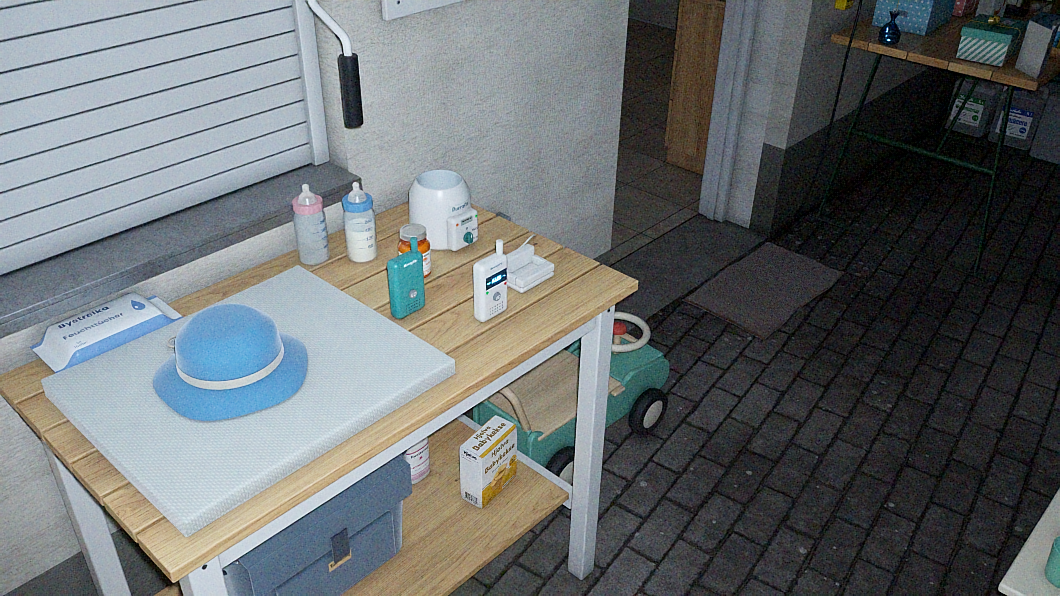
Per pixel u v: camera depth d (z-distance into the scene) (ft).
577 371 7.952
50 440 4.325
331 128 5.946
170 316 5.059
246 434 4.231
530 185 7.494
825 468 7.997
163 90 5.124
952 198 12.439
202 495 3.904
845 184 12.724
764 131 10.928
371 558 5.764
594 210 8.334
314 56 5.701
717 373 9.112
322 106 5.894
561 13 6.953
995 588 6.944
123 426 4.266
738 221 11.712
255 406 4.358
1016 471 7.999
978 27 9.436
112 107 4.930
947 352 9.460
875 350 9.476
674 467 7.983
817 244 11.325
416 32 5.975
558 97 7.319
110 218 5.167
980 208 12.203
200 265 5.445
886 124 12.996
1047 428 8.481
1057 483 7.879
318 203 5.509
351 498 5.393
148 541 3.815
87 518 5.204
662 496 7.692
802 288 10.426
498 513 6.398
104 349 4.751
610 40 7.530
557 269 5.690
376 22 5.706
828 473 7.945
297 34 5.583
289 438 4.212
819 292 10.349
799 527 7.416
